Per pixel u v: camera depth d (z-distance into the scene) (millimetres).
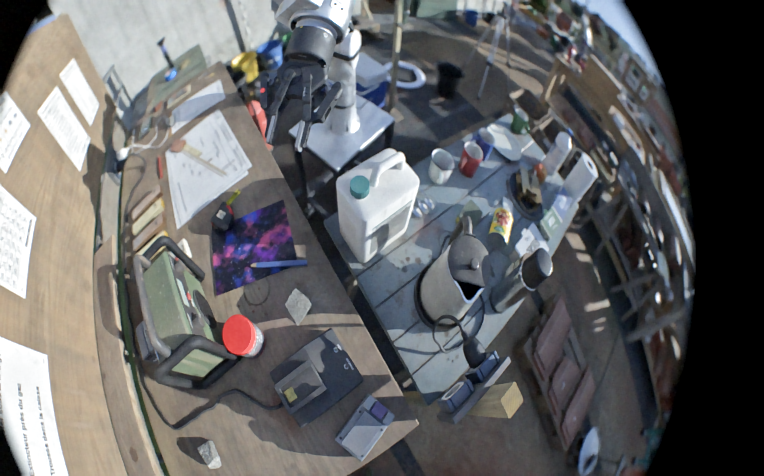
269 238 706
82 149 539
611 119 1022
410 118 2019
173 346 414
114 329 447
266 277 669
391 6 3243
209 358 516
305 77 330
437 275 585
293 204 743
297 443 518
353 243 727
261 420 540
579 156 1562
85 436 249
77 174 499
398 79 2254
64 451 170
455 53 2525
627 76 1693
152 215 759
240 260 688
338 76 851
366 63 1833
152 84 1658
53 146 353
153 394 558
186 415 541
